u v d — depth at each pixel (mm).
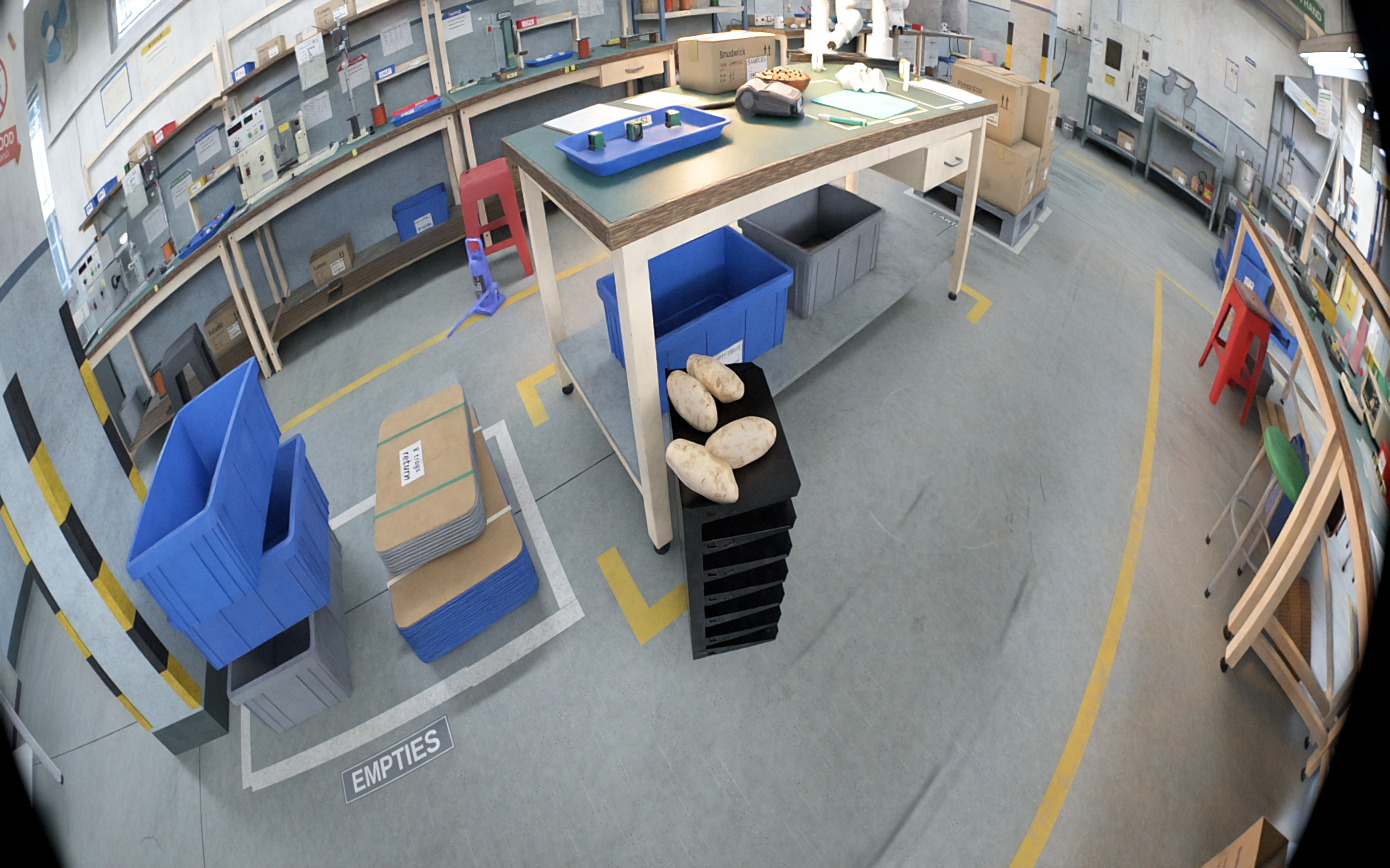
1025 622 872
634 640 1026
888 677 881
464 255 2641
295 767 698
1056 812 532
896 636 945
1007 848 533
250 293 1749
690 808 751
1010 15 2500
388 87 2408
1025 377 1484
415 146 2666
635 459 1167
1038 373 1488
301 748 741
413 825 685
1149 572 802
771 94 1080
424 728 850
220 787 561
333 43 1870
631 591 1118
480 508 1004
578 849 695
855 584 1061
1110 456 1136
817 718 850
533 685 949
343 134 2326
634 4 3128
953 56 6029
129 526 532
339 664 877
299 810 624
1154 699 562
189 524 494
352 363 1950
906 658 902
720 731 860
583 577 1154
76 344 389
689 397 882
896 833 642
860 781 737
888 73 1718
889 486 1254
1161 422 1160
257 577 653
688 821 733
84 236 1039
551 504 1328
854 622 992
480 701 914
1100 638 755
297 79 1994
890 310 1867
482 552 1004
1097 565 897
